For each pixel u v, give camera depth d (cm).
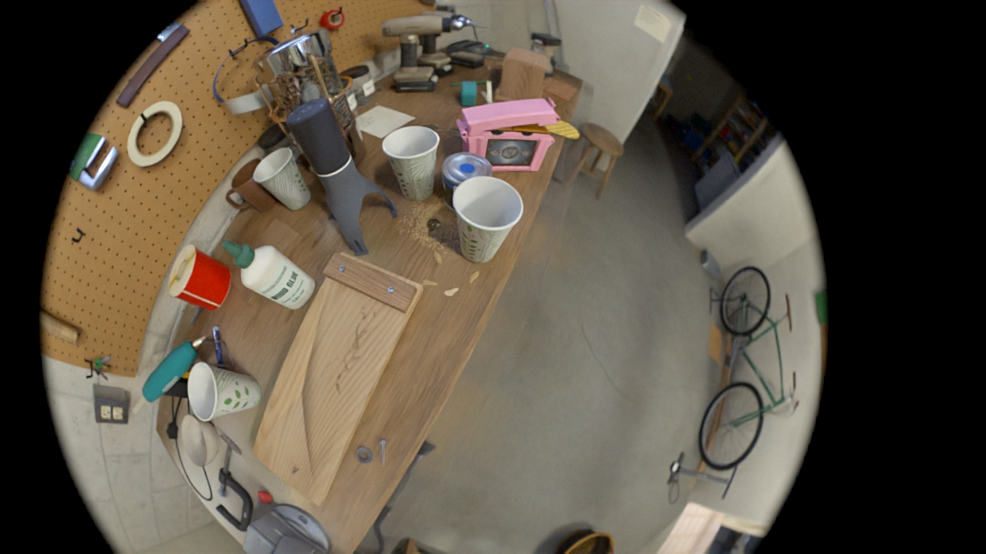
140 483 20.3
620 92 77.3
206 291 31.5
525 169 38.3
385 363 31.9
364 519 27.7
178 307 36.1
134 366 23.6
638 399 109.7
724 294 109.0
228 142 28.2
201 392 24.2
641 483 95.9
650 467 97.8
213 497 27.5
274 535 20.4
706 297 119.6
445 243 36.4
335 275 32.2
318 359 31.5
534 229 135.9
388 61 49.3
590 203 139.9
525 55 33.4
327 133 18.4
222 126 24.4
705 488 70.5
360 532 27.1
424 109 45.6
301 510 27.5
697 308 118.4
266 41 16.4
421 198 37.7
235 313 35.9
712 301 118.3
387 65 50.5
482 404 116.0
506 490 104.7
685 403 104.4
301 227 38.9
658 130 173.5
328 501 28.5
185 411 32.0
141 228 18.7
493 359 120.6
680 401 105.3
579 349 119.1
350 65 39.0
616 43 44.0
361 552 97.5
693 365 109.6
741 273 86.5
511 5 52.7
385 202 38.8
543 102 26.1
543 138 31.2
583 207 139.1
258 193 35.4
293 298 32.1
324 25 21.6
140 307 23.7
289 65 15.7
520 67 34.3
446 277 35.2
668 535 76.2
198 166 25.1
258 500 28.1
